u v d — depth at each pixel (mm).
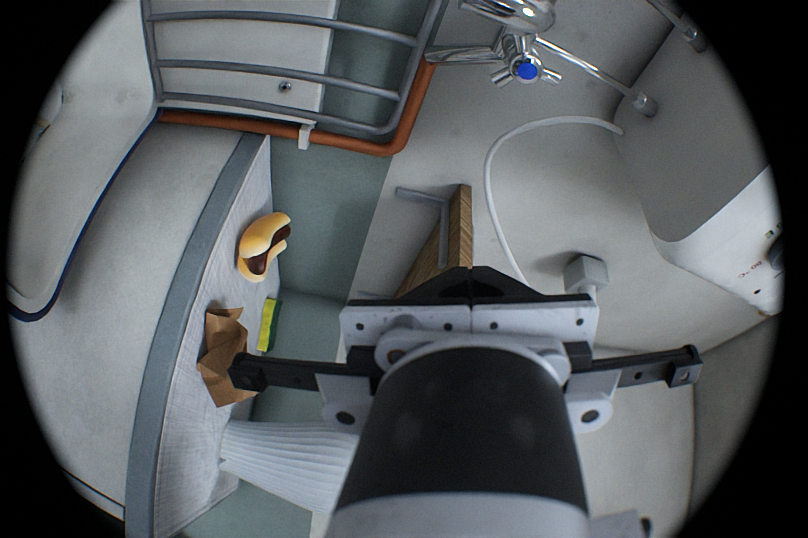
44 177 232
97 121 287
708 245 191
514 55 197
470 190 477
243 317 507
